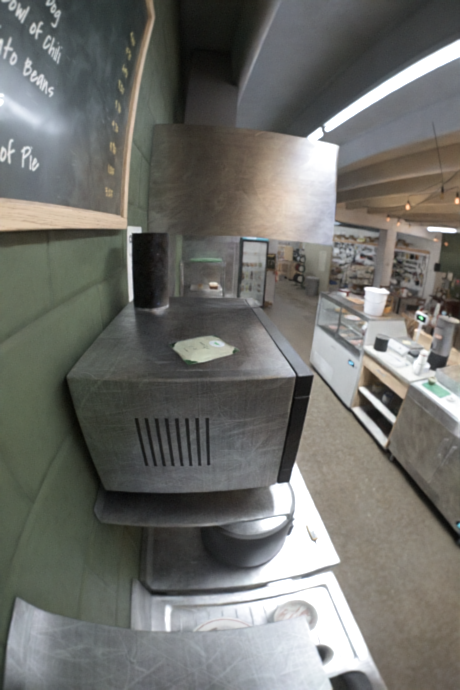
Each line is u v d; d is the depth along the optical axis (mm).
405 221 7673
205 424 390
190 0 732
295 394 405
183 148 966
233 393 381
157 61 710
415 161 2611
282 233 1157
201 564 633
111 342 451
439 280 8058
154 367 382
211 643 126
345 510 1633
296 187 1104
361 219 7350
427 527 1327
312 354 3951
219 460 420
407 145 1900
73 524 279
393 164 3025
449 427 1445
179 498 467
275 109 2172
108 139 438
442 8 432
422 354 1962
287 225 1150
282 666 98
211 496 483
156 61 697
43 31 125
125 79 435
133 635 117
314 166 1087
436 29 543
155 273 629
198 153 985
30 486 210
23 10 76
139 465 394
